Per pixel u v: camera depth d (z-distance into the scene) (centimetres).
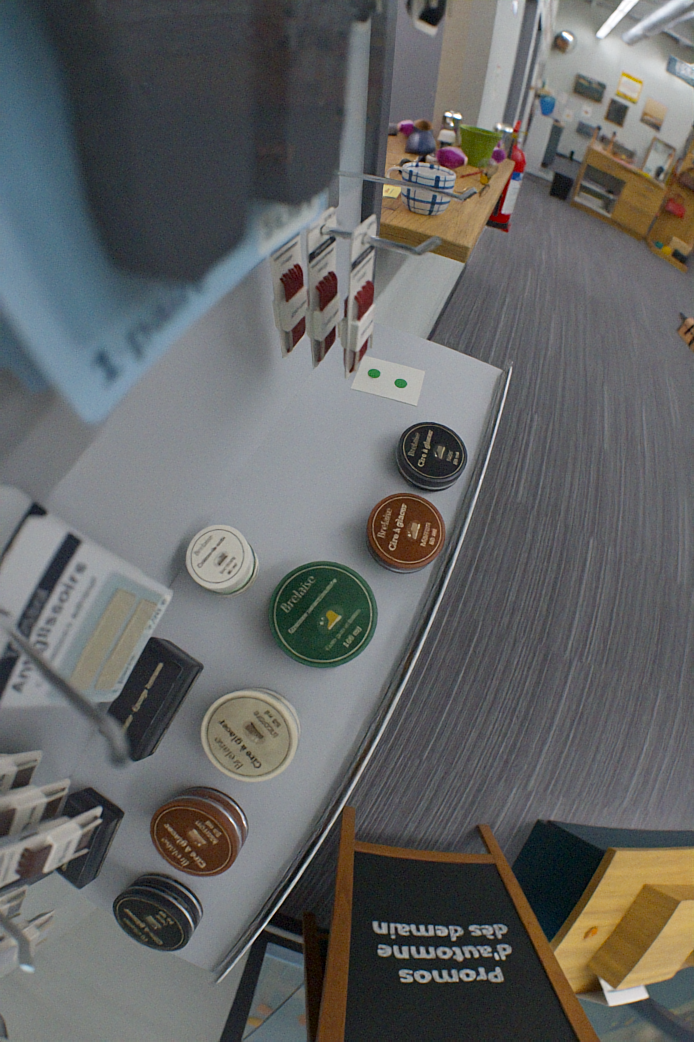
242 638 30.8
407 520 33.3
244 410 33.2
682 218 237.7
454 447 36.8
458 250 47.1
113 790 23.4
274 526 35.5
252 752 22.5
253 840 22.5
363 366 44.6
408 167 46.5
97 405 7.3
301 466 38.4
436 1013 16.8
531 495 137.5
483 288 200.2
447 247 47.5
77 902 30.6
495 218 131.7
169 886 18.1
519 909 43.5
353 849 68.6
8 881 6.0
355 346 25.1
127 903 14.8
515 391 161.6
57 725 20.7
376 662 30.1
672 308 223.7
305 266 30.8
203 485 31.8
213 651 30.2
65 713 21.5
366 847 70.1
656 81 221.4
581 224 285.6
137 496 23.6
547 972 21.2
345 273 39.8
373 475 38.0
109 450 19.4
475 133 60.1
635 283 233.4
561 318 192.3
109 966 22.3
